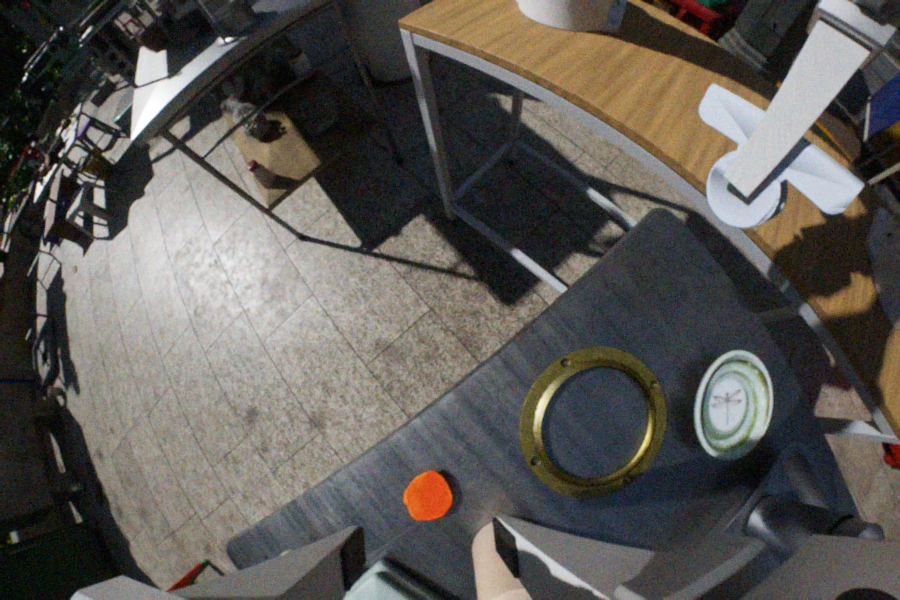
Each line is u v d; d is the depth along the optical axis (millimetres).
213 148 599
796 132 79
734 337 214
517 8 355
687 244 239
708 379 188
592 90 298
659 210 250
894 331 177
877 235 205
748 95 288
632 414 210
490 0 366
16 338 1030
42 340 1200
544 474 203
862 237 217
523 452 209
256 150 952
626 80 301
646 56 312
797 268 224
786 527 119
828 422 288
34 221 1457
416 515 198
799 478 157
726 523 157
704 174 261
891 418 154
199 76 409
